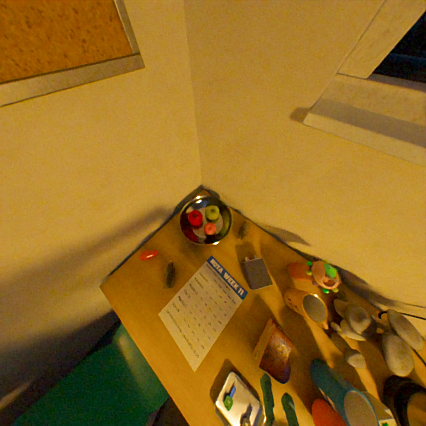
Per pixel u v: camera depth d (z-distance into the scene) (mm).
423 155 140
